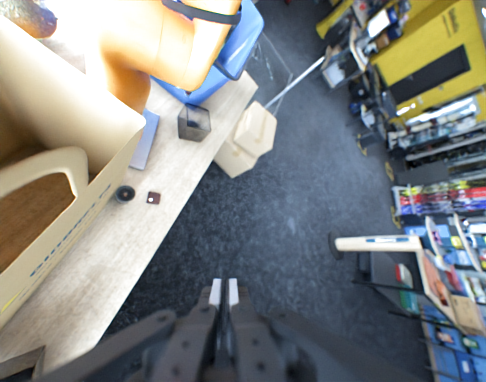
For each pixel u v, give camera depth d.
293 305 1.863
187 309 1.258
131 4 0.224
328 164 3.232
